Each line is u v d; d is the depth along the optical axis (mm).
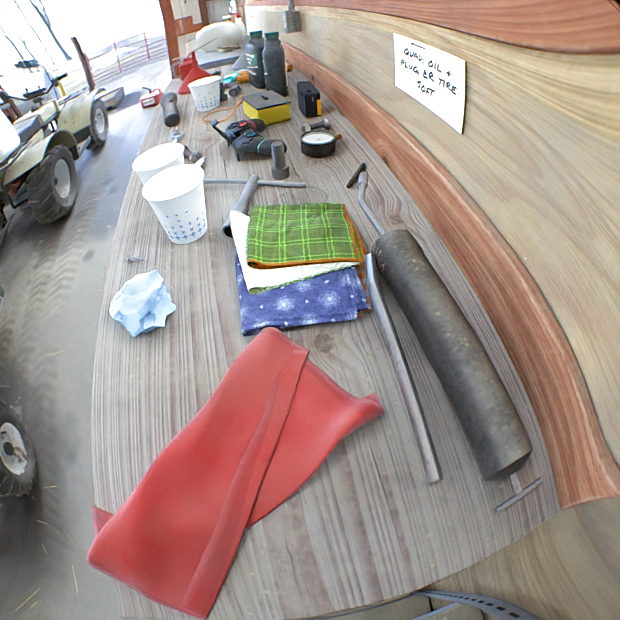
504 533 269
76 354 1541
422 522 296
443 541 280
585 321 259
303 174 620
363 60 590
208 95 825
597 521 231
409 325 424
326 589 265
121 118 3508
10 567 916
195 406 383
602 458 212
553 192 263
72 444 1275
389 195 571
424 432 312
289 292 440
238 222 499
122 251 541
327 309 426
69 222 2215
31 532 992
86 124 2473
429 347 366
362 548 288
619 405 207
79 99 2451
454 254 474
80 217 2225
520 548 366
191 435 345
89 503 1123
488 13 224
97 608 841
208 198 600
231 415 365
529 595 334
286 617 245
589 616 258
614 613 235
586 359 263
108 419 377
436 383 379
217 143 726
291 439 353
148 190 490
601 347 235
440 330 357
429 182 488
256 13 1688
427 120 466
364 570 274
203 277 491
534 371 337
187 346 428
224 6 2830
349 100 702
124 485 331
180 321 450
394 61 474
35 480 1110
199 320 449
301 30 910
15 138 1517
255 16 1769
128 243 551
